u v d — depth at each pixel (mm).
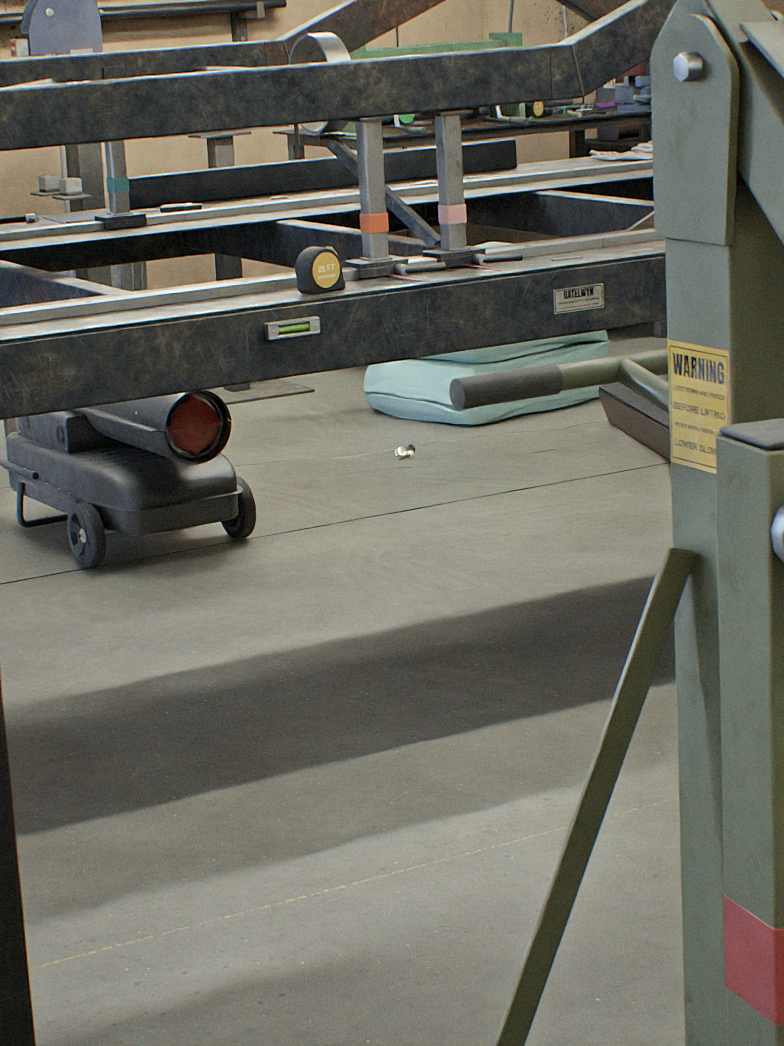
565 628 5517
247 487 6470
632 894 3963
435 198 5631
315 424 8068
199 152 9330
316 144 8935
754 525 1697
